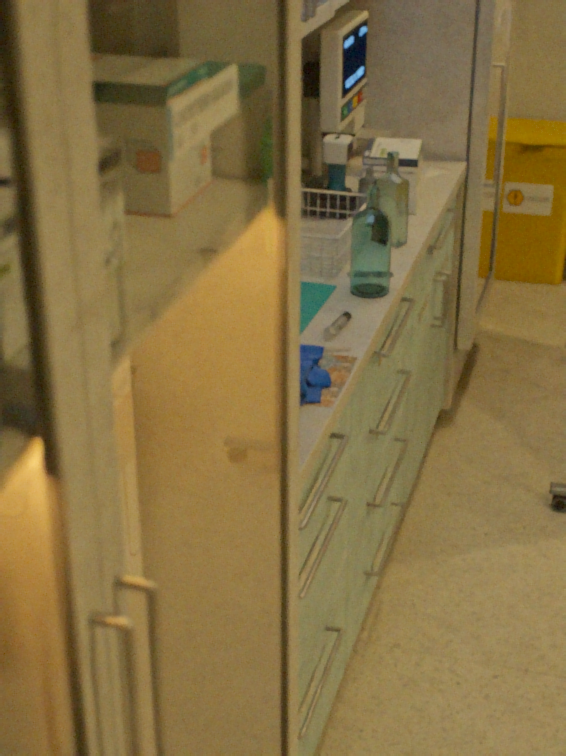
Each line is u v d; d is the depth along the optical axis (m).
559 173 4.940
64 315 0.902
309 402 2.190
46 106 0.834
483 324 4.787
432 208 3.212
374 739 2.699
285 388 1.598
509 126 5.034
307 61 3.620
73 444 0.946
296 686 1.870
